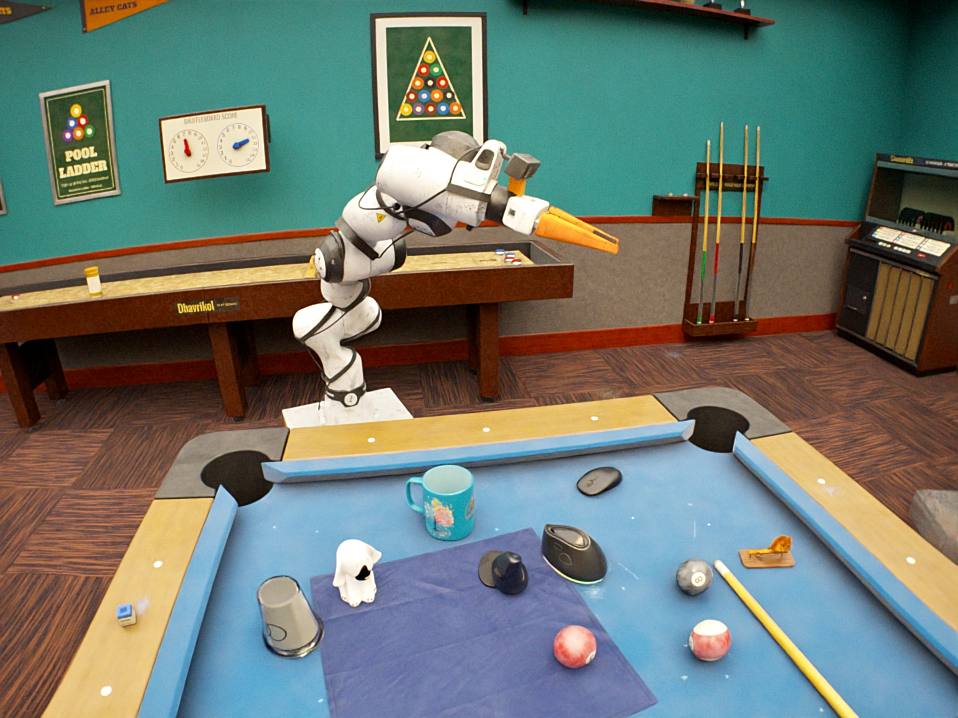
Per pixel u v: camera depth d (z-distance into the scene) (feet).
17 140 8.421
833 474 3.053
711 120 10.690
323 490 3.348
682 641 2.181
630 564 2.684
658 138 10.680
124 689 1.718
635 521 3.011
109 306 7.675
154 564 2.434
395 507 3.193
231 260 9.846
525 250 10.714
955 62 9.575
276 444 3.593
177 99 8.879
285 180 9.841
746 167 11.074
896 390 9.690
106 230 9.492
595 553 2.566
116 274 9.472
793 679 1.890
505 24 9.397
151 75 8.598
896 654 1.899
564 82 9.982
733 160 11.101
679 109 10.506
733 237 11.794
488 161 2.426
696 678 1.982
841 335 12.674
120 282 9.200
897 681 1.779
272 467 3.346
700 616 2.308
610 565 2.688
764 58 10.308
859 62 10.605
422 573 2.667
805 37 10.224
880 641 1.980
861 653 1.942
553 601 2.469
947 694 1.700
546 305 11.671
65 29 7.887
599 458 3.652
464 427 3.819
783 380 10.398
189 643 2.002
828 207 11.913
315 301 8.257
